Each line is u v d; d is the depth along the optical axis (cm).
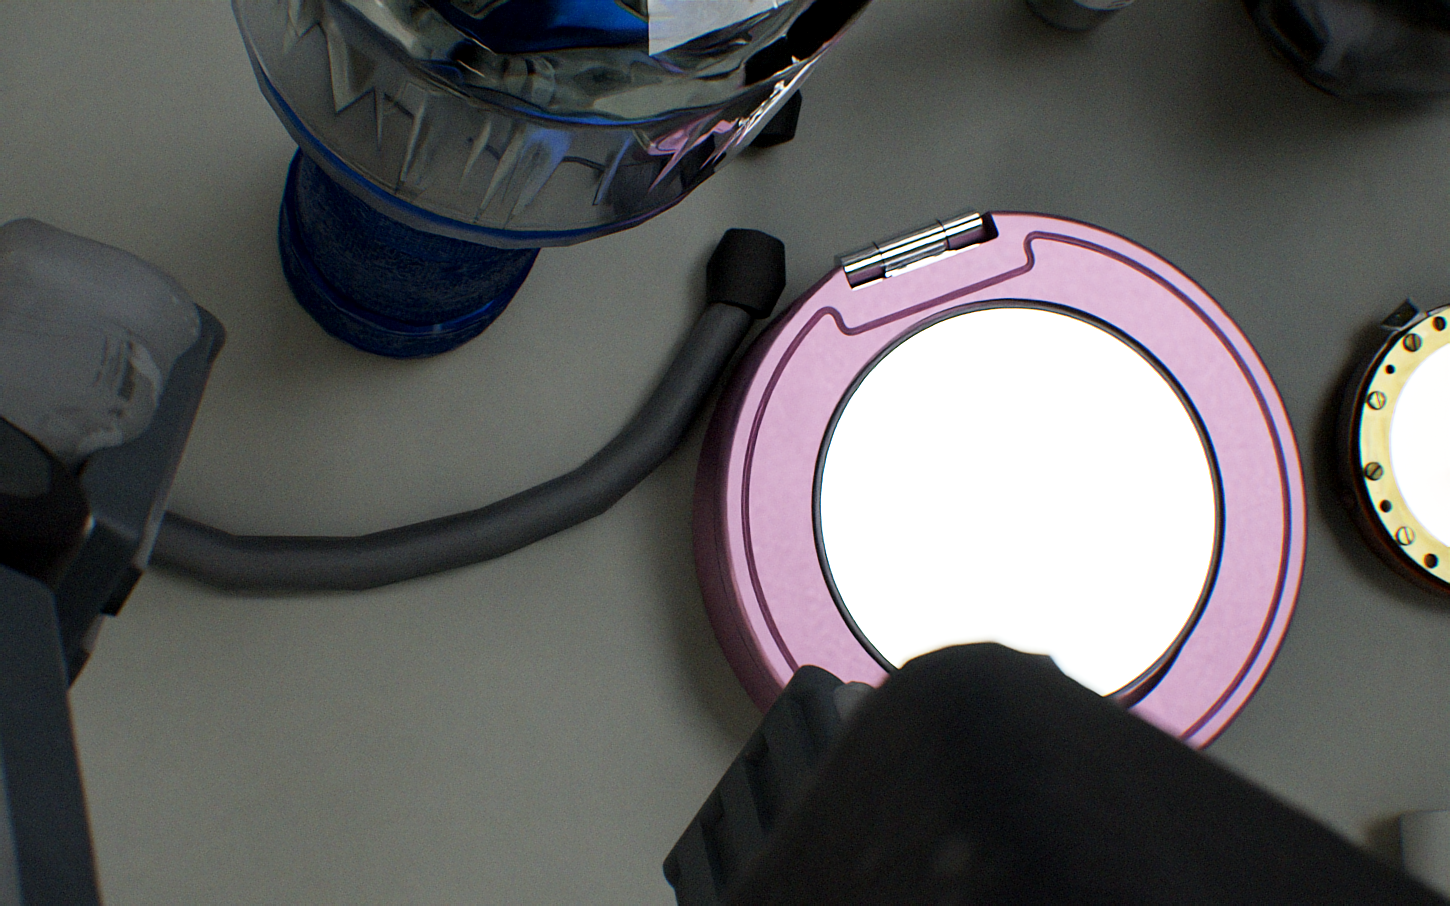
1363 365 35.2
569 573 33.7
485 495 33.7
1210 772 6.5
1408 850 34.4
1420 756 35.4
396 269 29.0
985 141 35.2
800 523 32.4
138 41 33.5
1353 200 36.0
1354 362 35.8
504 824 33.3
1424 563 34.7
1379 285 35.9
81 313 14.8
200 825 32.7
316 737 33.0
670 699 33.8
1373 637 35.4
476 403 33.8
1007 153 35.2
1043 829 5.7
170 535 32.3
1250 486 33.4
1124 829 5.8
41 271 15.1
